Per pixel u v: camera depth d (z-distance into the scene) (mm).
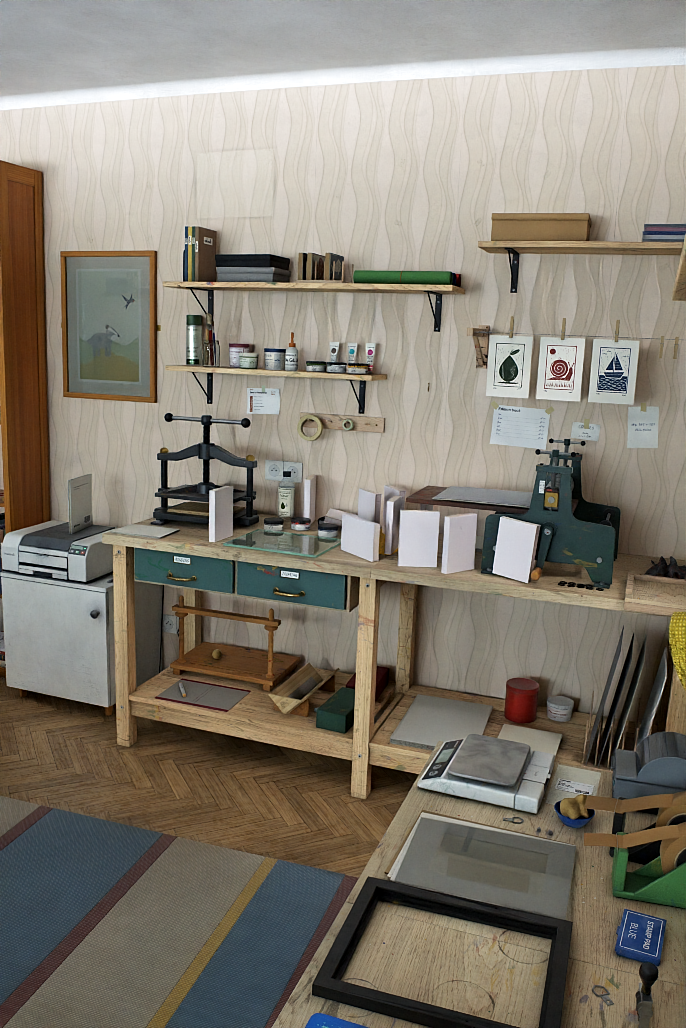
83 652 3602
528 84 3038
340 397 3490
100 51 3098
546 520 2776
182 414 3751
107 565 3664
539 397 2989
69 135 3699
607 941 1238
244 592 3090
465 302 3253
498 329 3229
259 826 2884
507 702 3259
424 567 2908
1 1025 1984
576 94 2990
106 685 3592
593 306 3099
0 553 3880
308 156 3357
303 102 3326
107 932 2323
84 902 2443
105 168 3668
